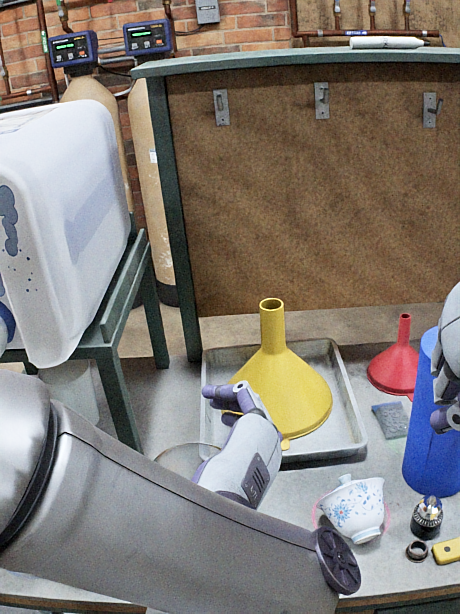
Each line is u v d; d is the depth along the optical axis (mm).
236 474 411
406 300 982
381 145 834
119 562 193
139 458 221
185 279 967
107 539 188
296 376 862
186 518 216
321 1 2375
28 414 176
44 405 185
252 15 2448
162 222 2614
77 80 2345
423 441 675
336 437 841
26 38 2518
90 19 2471
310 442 839
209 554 219
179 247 935
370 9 2286
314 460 808
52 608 656
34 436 172
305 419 851
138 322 2766
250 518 253
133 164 2882
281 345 852
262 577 237
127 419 729
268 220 911
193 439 876
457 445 652
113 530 190
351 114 810
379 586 604
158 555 202
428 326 2471
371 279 962
